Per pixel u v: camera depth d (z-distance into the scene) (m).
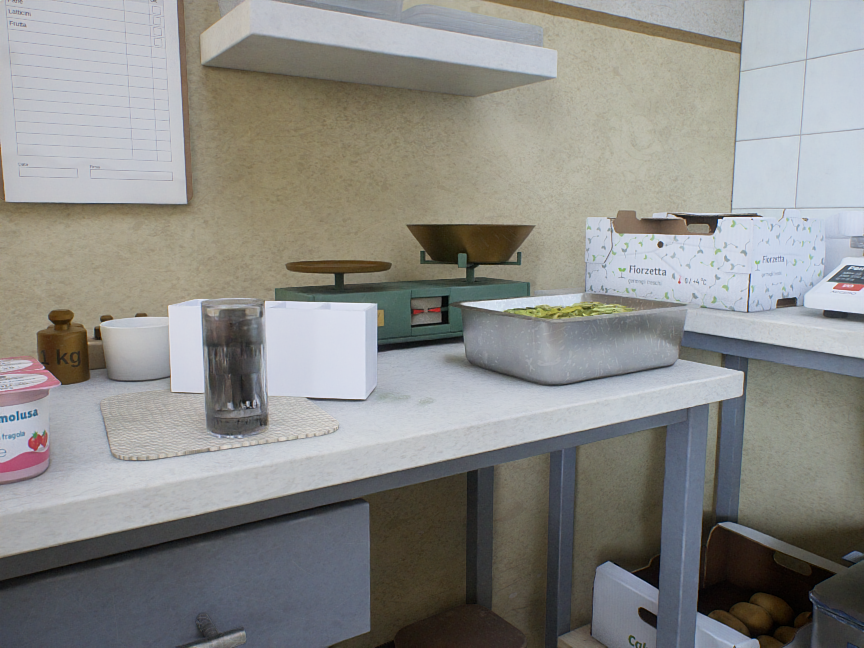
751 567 1.491
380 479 0.623
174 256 0.974
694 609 0.895
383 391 0.741
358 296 0.924
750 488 1.639
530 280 1.327
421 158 1.168
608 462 1.505
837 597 0.995
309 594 0.593
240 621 0.562
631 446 1.539
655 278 1.099
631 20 1.387
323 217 1.086
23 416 0.479
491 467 1.231
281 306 0.738
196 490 0.500
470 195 1.230
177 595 0.532
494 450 0.691
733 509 1.611
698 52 1.503
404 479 0.637
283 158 1.041
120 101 0.902
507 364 0.802
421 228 1.022
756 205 1.574
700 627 1.129
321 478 0.552
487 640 1.072
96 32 0.879
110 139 0.900
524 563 1.407
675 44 1.462
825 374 1.475
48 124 0.862
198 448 0.546
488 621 1.122
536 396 0.721
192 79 0.959
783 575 1.430
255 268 1.038
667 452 0.877
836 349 0.839
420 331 0.983
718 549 1.519
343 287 0.971
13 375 0.514
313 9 0.831
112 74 0.893
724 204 1.613
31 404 0.483
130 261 0.945
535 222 1.316
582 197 1.373
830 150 1.432
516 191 1.283
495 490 1.342
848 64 1.391
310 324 0.692
